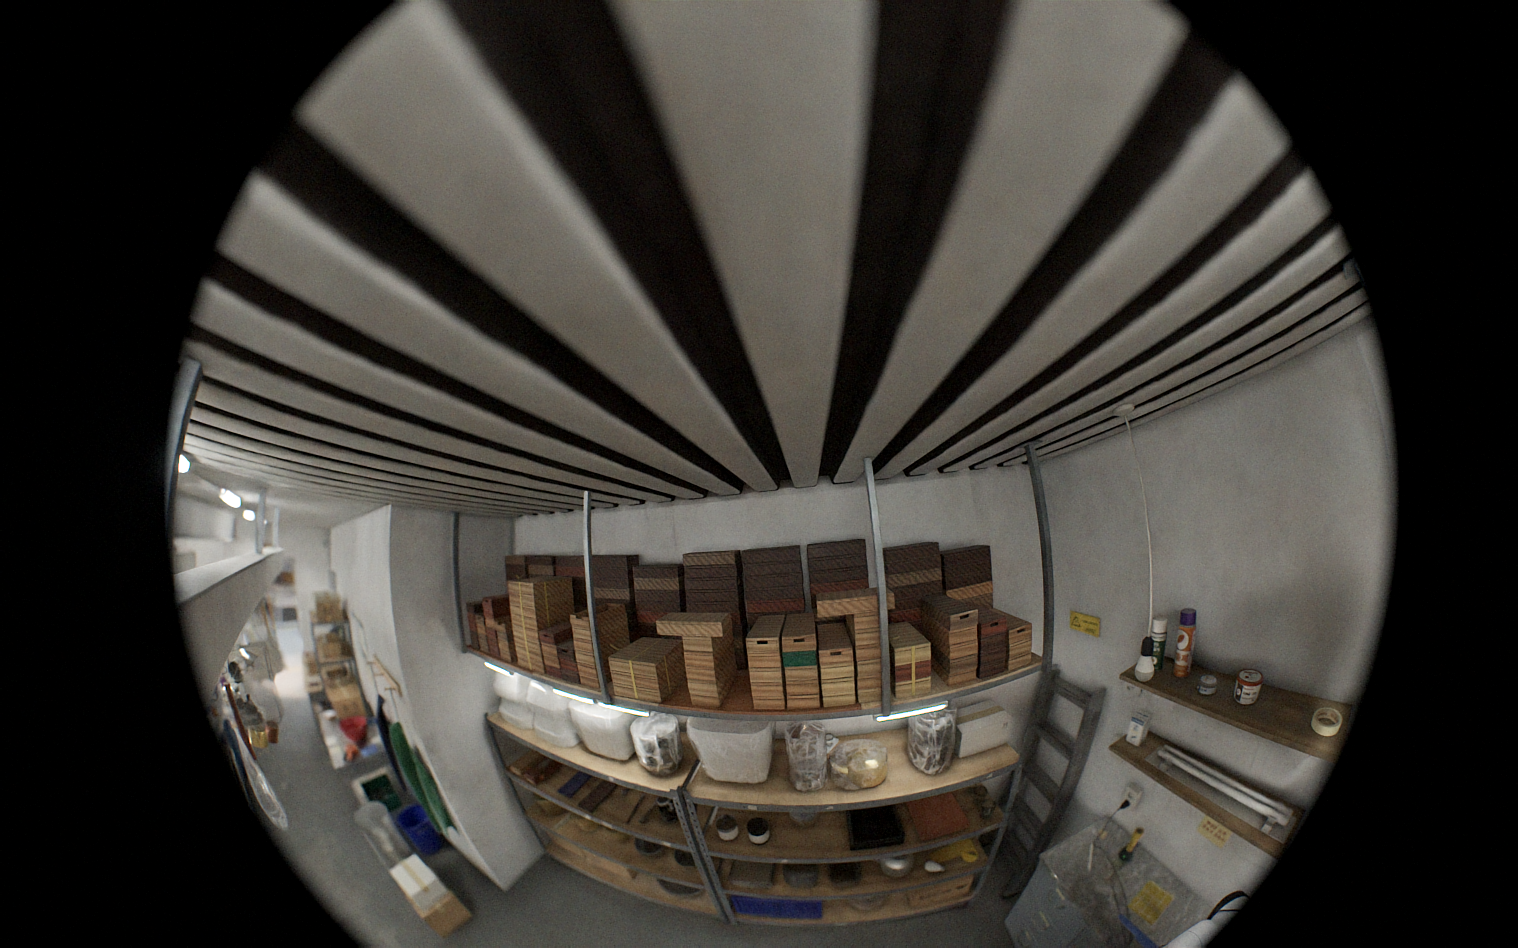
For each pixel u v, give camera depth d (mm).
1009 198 107
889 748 981
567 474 715
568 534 1487
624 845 810
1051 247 166
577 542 1471
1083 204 104
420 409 229
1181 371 233
